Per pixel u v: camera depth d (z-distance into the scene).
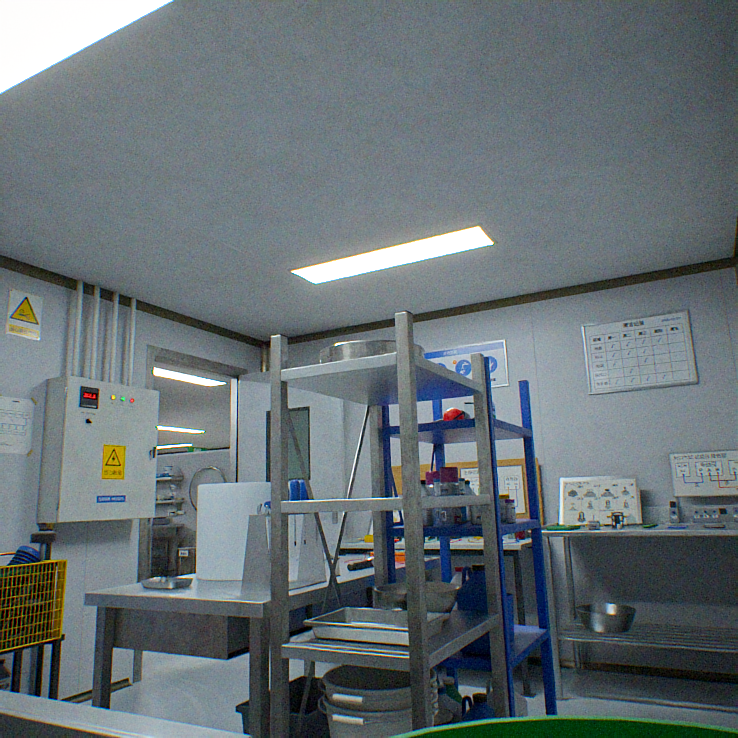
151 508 3.855
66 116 2.192
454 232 3.241
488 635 1.973
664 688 3.355
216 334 4.872
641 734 0.267
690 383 3.765
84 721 0.592
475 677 3.676
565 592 3.912
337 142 2.407
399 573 2.286
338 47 1.902
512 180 2.743
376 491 2.125
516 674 3.709
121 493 3.673
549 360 4.204
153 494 3.883
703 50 1.969
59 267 3.554
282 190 2.763
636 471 3.836
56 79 2.002
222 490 2.125
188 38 1.845
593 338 4.086
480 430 1.987
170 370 6.317
